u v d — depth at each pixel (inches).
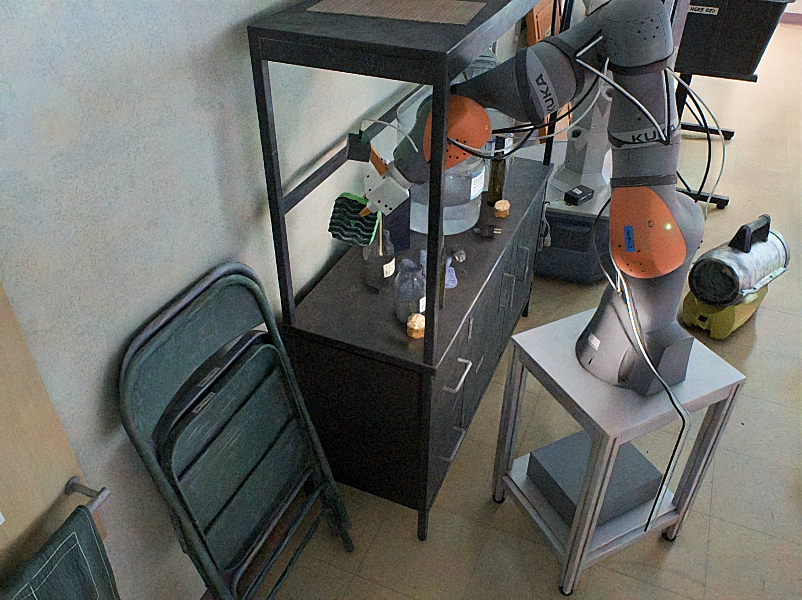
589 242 113.02
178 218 51.26
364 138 55.17
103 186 43.60
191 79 48.86
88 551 44.90
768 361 104.58
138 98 44.56
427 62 46.53
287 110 61.78
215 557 55.91
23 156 37.67
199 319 54.74
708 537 79.53
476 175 77.54
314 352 68.22
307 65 50.39
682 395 61.95
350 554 77.44
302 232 70.12
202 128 51.31
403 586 74.34
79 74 39.80
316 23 51.20
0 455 40.29
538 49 51.59
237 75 53.71
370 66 48.40
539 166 96.46
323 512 72.11
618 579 75.17
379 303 70.07
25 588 40.49
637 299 59.81
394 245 77.13
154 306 51.14
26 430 41.67
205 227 54.64
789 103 193.96
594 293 118.69
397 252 77.89
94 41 40.22
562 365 65.13
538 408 96.19
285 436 64.74
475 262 76.38
